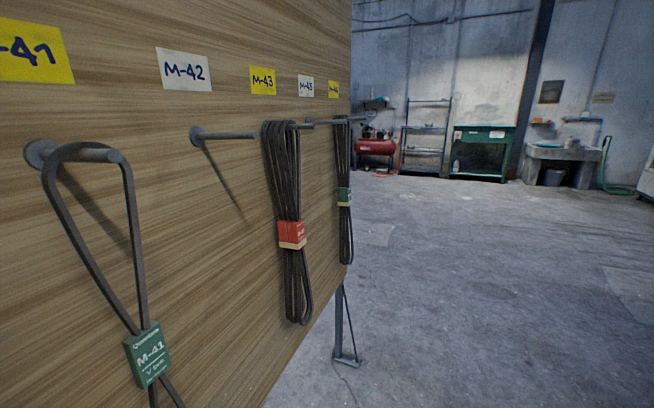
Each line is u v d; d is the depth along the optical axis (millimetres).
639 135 4097
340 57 891
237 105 500
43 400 295
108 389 355
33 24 252
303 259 672
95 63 298
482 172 4793
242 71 500
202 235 464
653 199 3355
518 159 4664
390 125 5457
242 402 636
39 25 255
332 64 843
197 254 460
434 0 4560
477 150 4995
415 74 5007
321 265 973
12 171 252
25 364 277
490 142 4402
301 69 684
